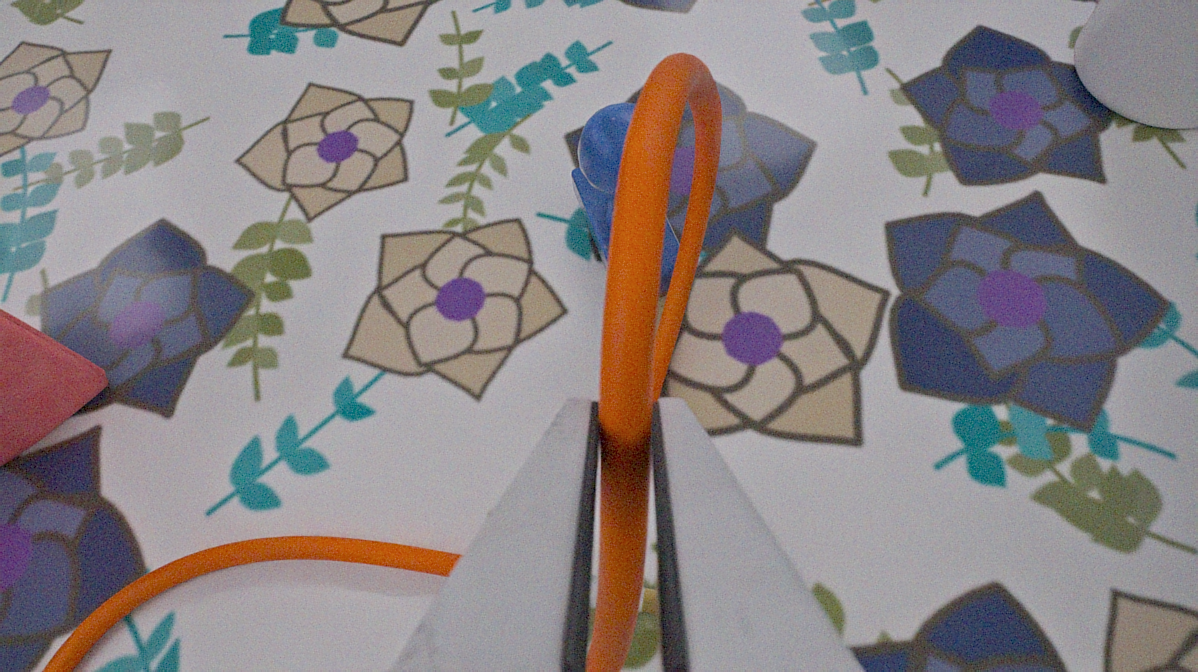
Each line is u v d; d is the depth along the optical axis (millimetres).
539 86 350
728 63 348
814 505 254
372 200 326
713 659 63
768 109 334
